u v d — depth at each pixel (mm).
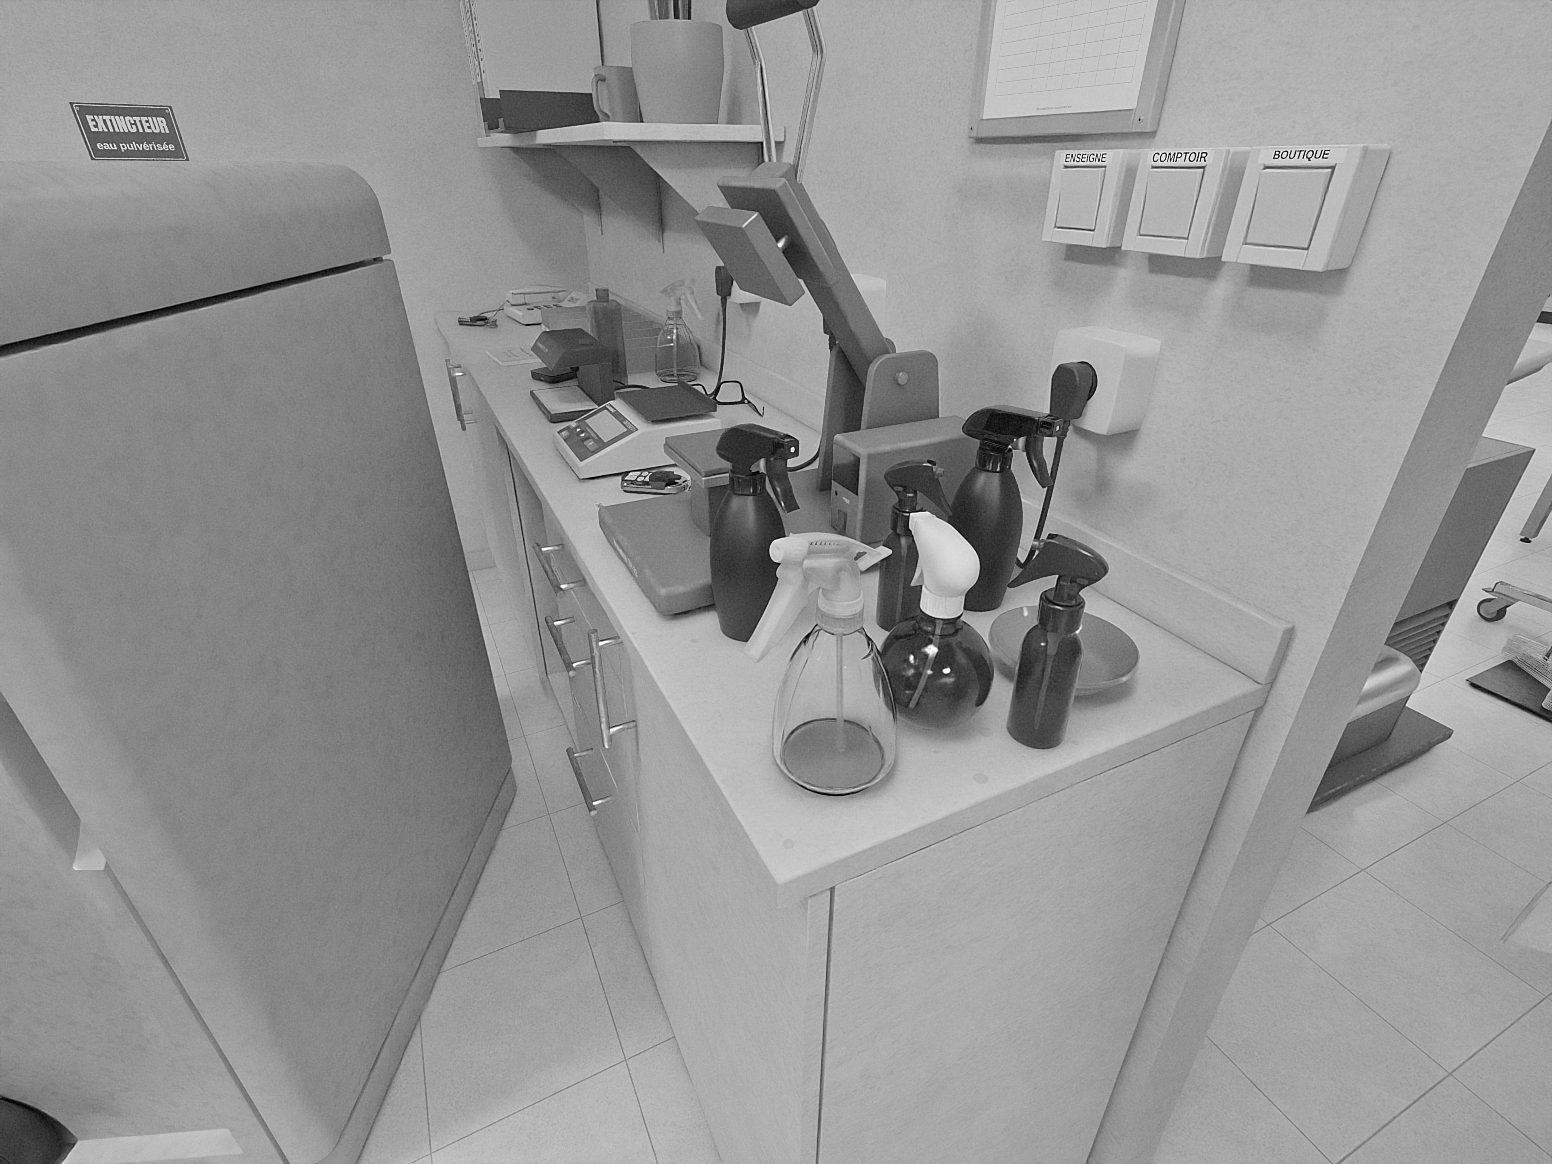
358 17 2014
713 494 843
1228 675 700
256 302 935
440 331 2409
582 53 1918
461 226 2313
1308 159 552
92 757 726
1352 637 664
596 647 877
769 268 724
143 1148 1089
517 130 1487
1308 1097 1229
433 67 2124
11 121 1831
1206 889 811
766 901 616
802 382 1371
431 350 2421
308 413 1032
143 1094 1056
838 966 576
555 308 2111
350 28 2017
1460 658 2290
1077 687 640
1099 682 641
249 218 926
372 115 2111
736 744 618
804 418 1355
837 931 555
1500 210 495
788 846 526
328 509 1074
